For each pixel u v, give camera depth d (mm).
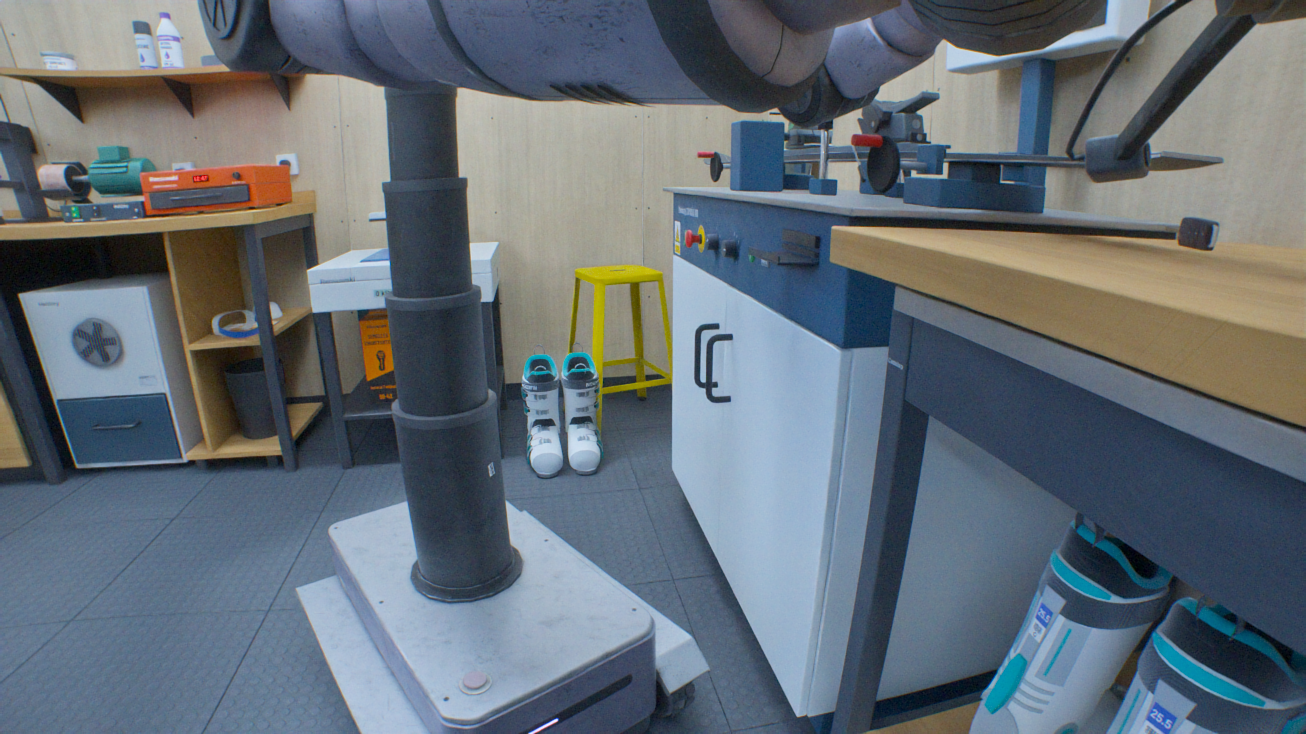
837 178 2090
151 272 2199
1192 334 276
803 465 942
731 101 226
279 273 2423
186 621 1297
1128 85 956
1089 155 255
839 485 871
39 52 1983
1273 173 752
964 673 1063
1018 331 439
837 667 981
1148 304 300
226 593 1410
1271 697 466
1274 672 461
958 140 1444
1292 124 726
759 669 1254
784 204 895
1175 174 893
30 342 1876
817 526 902
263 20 349
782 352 999
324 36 319
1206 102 829
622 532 1773
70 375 1865
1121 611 612
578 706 902
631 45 205
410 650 903
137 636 1235
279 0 331
